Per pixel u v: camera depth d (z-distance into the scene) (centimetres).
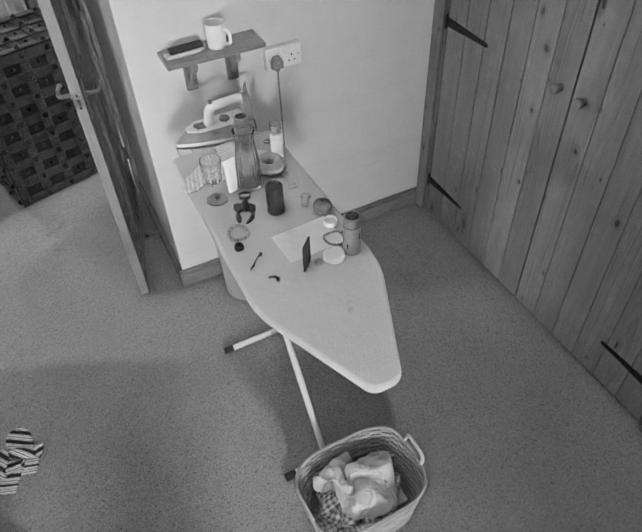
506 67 227.3
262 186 195.0
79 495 215.4
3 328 270.9
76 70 211.3
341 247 173.9
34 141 316.1
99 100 261.3
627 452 220.7
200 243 275.5
